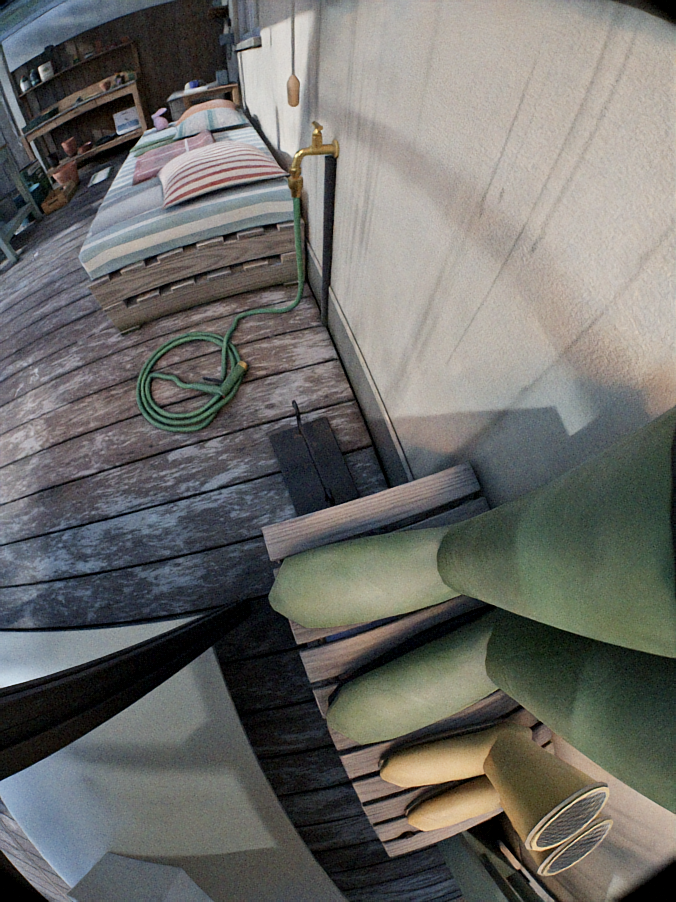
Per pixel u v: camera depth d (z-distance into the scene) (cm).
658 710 5.3
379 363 71.6
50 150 166.8
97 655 46.8
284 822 34.1
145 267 83.7
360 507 39.8
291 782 54.1
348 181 52.7
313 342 105.2
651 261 11.7
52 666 43.4
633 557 6.2
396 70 23.0
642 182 9.1
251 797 36.9
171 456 88.6
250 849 29.0
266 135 110.0
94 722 13.2
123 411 93.5
